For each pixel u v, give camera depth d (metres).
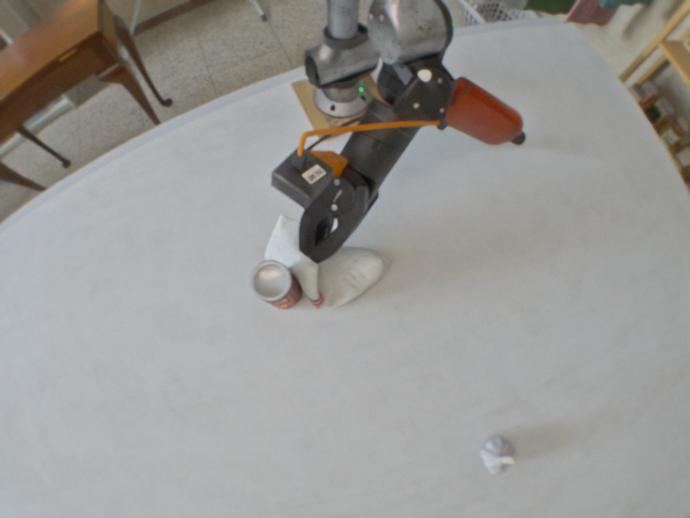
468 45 0.658
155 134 0.604
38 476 0.442
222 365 0.507
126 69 0.882
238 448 0.477
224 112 0.610
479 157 0.590
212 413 0.489
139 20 1.546
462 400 0.496
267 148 0.591
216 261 0.544
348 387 0.502
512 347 0.514
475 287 0.537
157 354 0.508
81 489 0.444
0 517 0.404
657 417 0.475
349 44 0.449
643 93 0.917
